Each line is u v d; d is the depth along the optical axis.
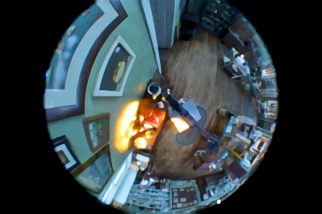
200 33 1.517
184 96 1.702
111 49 0.182
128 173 1.049
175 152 1.804
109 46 0.175
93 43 0.093
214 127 1.690
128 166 1.139
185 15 0.826
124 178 0.804
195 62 1.629
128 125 0.754
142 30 0.309
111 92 0.302
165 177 1.935
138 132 1.005
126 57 0.317
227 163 1.237
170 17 0.579
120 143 0.603
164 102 0.956
